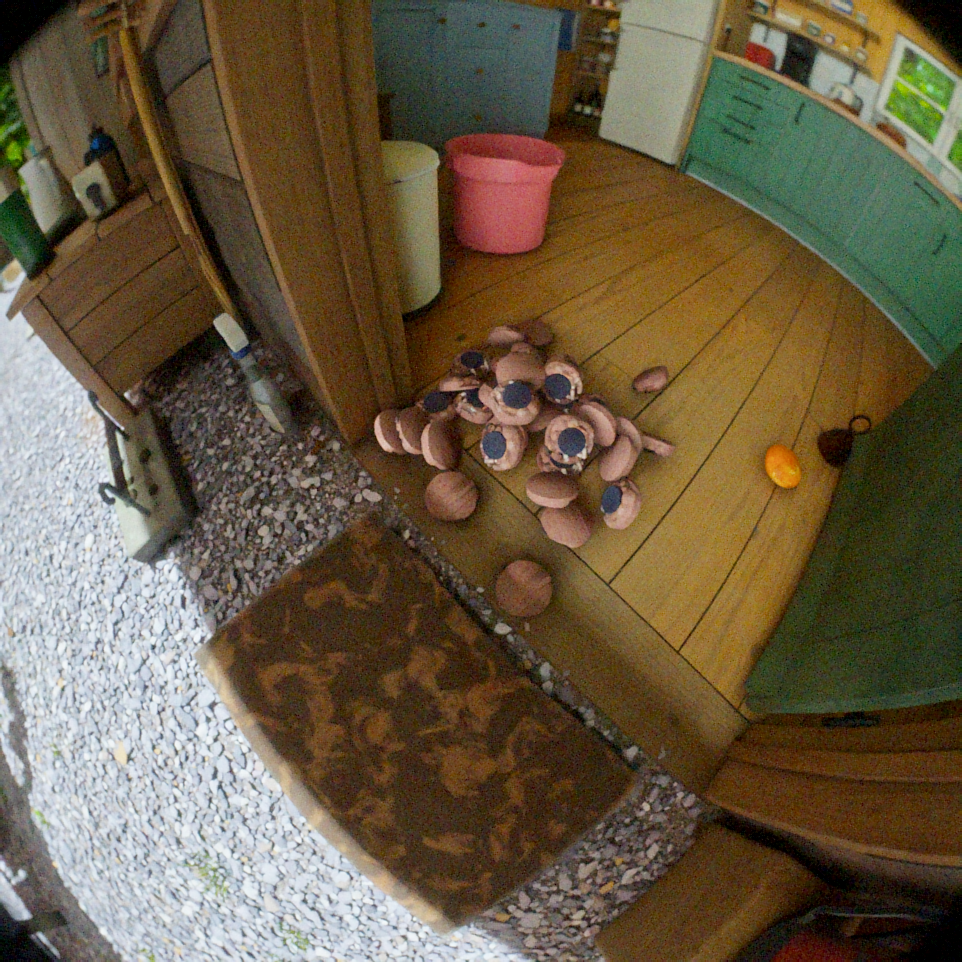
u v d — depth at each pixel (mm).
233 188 288
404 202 577
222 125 201
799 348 917
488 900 335
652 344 841
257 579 565
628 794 416
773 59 787
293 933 274
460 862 371
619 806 422
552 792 426
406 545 614
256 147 219
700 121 1331
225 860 330
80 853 222
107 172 322
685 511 645
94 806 308
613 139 1771
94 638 467
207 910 265
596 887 358
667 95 1291
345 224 346
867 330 1088
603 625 554
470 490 619
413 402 717
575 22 1228
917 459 413
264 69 158
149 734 412
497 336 742
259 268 405
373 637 523
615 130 1707
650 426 727
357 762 437
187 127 273
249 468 657
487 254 985
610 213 1197
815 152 973
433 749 455
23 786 240
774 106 941
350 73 210
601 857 390
